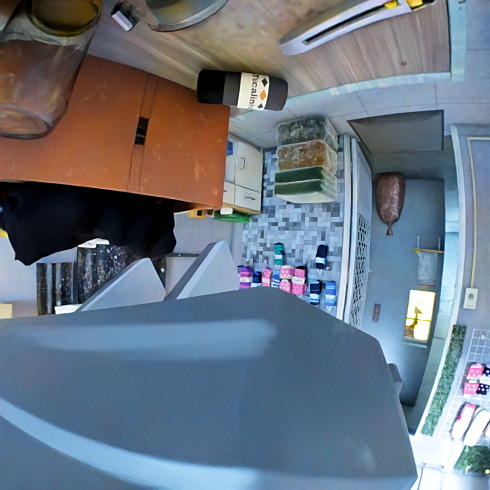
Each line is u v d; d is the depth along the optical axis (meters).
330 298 1.656
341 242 1.660
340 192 1.660
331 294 1.653
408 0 0.098
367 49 0.190
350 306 1.681
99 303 0.073
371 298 2.611
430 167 1.846
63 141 0.208
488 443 0.740
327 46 0.202
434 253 2.024
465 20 0.095
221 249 0.090
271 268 2.055
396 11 0.116
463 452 0.886
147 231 0.382
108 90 0.231
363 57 0.205
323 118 1.389
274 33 0.194
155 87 0.272
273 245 2.045
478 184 1.019
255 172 1.998
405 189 2.341
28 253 0.226
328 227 1.726
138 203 0.342
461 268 1.110
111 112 0.240
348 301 1.671
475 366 0.944
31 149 0.185
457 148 1.084
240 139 1.906
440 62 0.167
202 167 0.336
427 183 2.164
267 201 2.089
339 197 1.666
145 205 0.352
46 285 1.143
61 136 0.205
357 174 1.646
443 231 2.066
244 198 1.919
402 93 0.974
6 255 0.983
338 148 1.655
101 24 0.161
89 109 0.221
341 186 1.653
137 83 0.254
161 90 0.278
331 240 1.710
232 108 0.368
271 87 0.261
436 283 2.114
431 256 2.051
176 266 1.907
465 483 0.747
